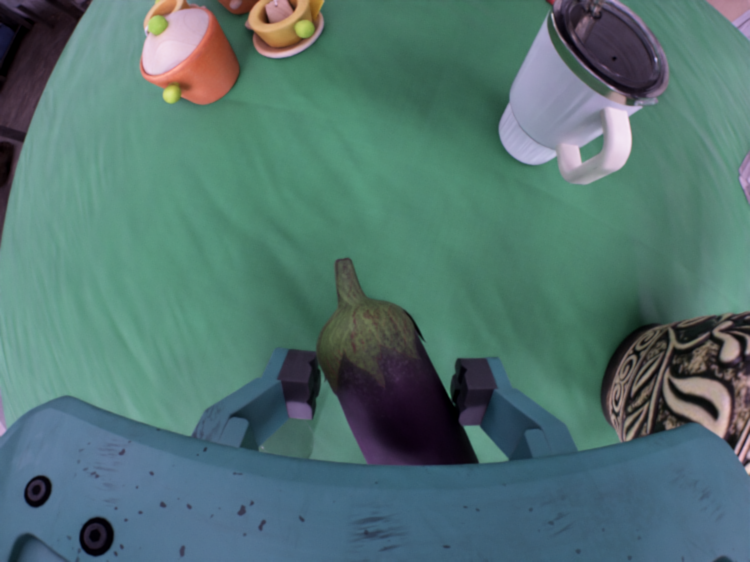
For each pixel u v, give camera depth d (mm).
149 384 252
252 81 231
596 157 112
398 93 217
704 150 182
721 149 177
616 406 172
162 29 148
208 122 237
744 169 170
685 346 121
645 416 130
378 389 83
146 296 248
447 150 215
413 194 218
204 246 239
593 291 204
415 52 214
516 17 202
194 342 243
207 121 237
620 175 198
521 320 212
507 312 213
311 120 226
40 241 274
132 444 50
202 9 164
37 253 276
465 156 213
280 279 231
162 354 248
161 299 246
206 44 168
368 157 221
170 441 54
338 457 230
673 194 190
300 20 192
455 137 214
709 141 180
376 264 223
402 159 219
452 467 55
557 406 209
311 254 228
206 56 176
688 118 183
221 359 240
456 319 217
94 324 260
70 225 263
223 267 237
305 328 230
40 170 275
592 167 117
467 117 212
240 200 234
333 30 222
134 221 249
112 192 252
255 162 232
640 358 161
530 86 126
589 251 204
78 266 262
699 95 178
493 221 212
